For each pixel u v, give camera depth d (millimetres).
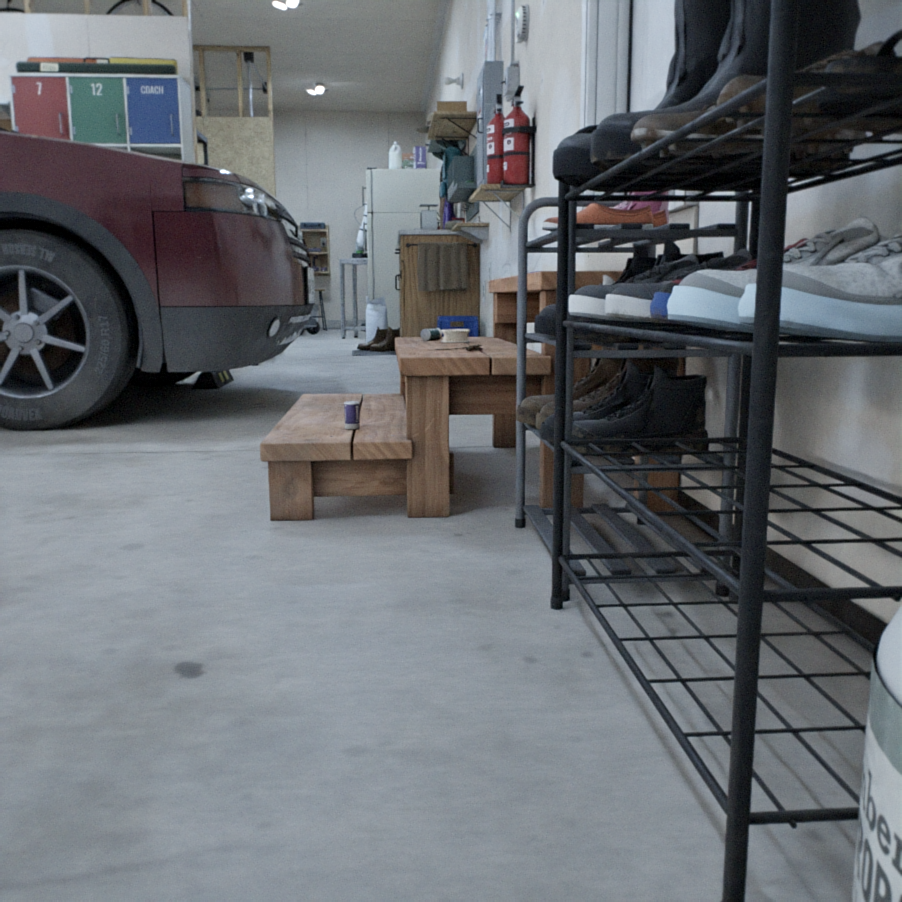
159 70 5851
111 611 1270
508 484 2123
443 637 1166
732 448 1186
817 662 1081
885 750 435
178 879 682
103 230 2903
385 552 1559
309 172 12704
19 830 746
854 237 710
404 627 1203
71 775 832
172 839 733
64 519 1804
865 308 580
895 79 538
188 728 922
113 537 1666
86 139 5870
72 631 1194
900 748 418
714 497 1644
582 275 1726
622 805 779
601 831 741
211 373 4427
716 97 916
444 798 791
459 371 1738
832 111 667
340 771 837
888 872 430
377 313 7736
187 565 1488
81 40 6054
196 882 678
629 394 1397
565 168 1050
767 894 662
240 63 9356
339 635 1175
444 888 670
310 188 12744
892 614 1066
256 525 1749
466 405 1807
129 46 6083
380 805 780
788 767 840
